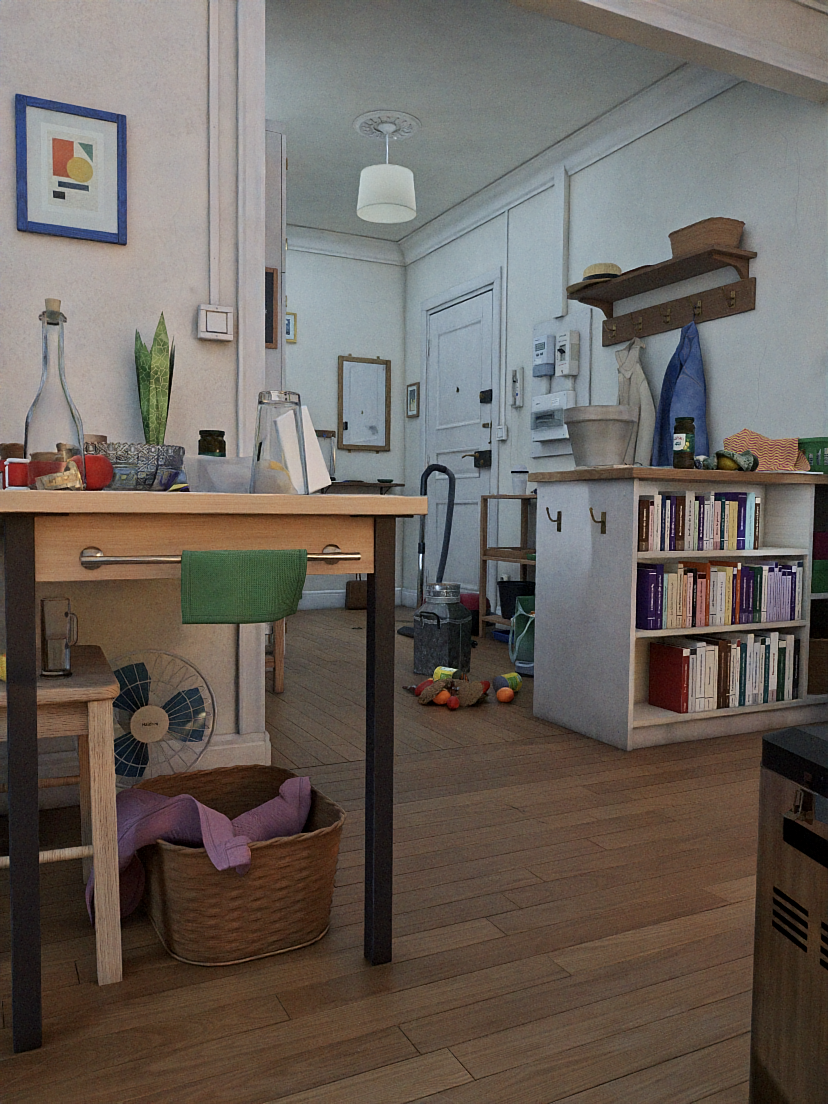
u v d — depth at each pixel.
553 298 4.756
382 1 3.299
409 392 6.390
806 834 0.967
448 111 4.208
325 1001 1.289
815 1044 0.910
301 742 2.708
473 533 5.639
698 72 3.734
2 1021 1.230
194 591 1.157
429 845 1.890
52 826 1.979
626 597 2.637
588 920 1.552
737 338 3.669
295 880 1.421
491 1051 1.174
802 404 3.388
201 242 2.194
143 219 2.129
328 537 1.318
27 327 2.028
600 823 2.034
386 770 1.378
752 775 2.416
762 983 1.005
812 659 3.041
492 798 2.202
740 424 3.663
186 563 1.154
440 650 3.772
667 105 3.958
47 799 2.091
